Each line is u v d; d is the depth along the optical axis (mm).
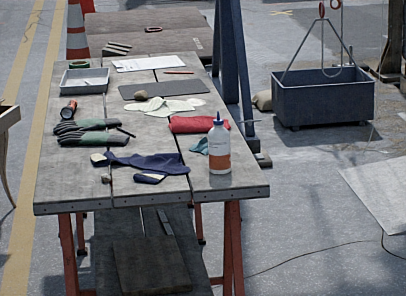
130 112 3305
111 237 3410
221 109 3295
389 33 6665
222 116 3209
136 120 3204
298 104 5497
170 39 7870
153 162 2719
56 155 2863
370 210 4312
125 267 3092
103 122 3120
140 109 3317
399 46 6658
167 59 4096
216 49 6095
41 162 2803
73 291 2777
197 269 3123
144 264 3110
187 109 3296
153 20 8793
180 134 3026
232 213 2825
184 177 2629
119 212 3645
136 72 3900
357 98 5536
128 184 2591
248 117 4976
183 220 3541
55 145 2962
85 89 3568
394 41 6640
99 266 3173
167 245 3253
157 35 8065
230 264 3074
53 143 2984
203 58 7191
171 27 8404
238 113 5405
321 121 5555
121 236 3416
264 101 6001
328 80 5911
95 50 7561
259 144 4915
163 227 3483
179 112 3279
